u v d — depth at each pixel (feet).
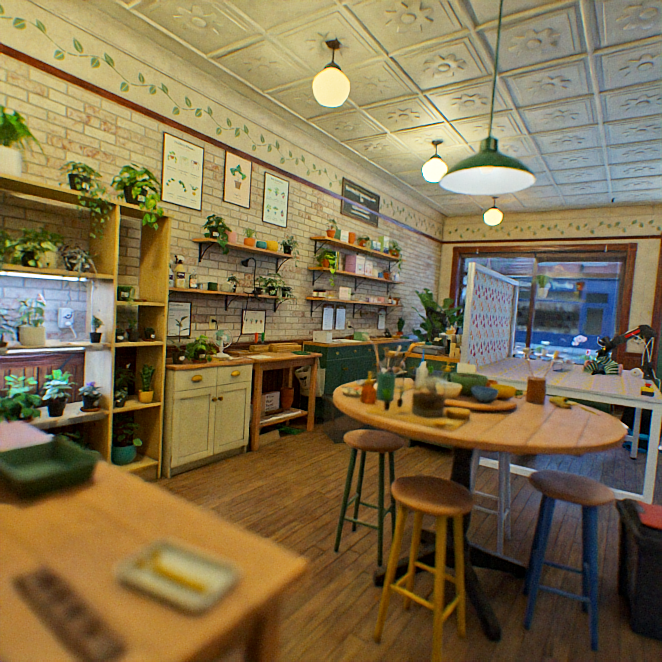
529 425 5.660
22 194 8.503
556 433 5.352
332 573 7.049
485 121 12.967
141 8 8.900
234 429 11.812
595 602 5.772
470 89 11.184
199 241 11.735
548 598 6.780
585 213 22.468
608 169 16.297
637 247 21.323
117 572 2.178
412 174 18.467
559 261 23.423
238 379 11.732
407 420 5.419
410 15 8.490
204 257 12.219
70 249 8.502
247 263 13.257
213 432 11.173
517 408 6.672
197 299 12.149
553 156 15.387
